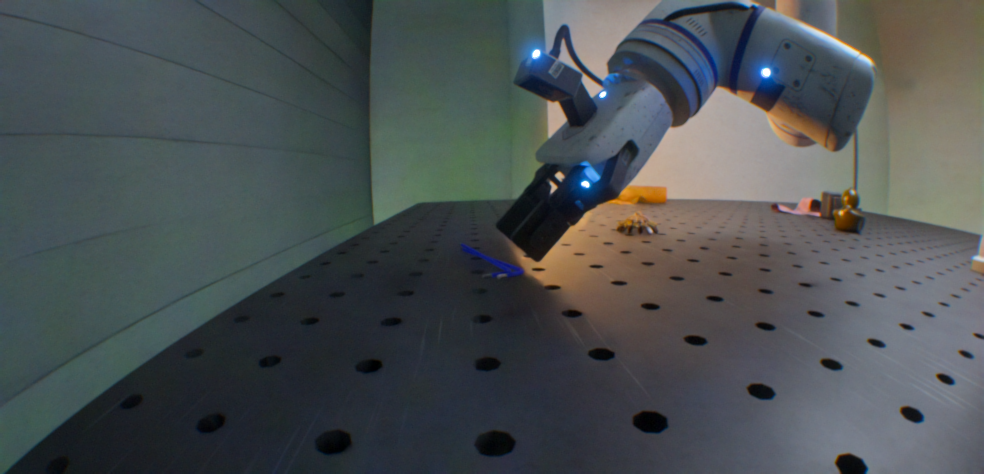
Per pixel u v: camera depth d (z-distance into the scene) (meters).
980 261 0.155
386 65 2.121
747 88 0.252
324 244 1.479
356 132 1.929
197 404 0.096
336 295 0.241
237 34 0.711
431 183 2.308
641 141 0.249
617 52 0.274
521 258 0.337
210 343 0.147
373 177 2.264
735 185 1.314
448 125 2.243
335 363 0.142
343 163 1.730
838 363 0.109
